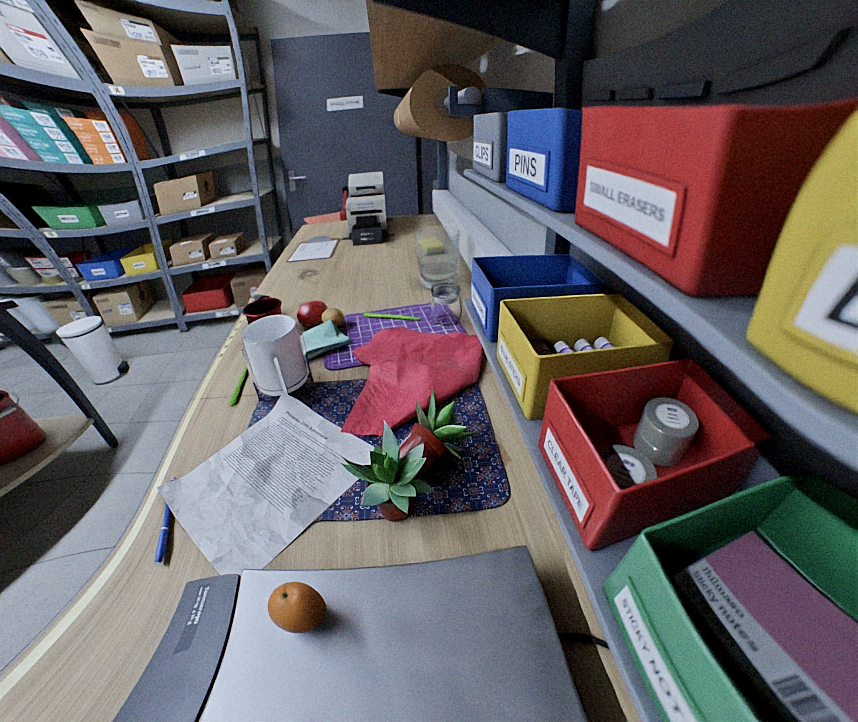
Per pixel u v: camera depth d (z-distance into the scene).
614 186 0.166
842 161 0.070
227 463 0.495
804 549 0.193
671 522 0.171
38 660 0.289
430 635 0.274
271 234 2.892
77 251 2.488
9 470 1.218
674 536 0.184
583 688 0.260
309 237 1.503
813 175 0.075
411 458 0.434
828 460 0.188
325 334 0.776
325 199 2.718
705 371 0.287
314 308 0.822
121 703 0.261
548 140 0.234
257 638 0.258
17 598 1.048
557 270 0.546
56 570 1.098
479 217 1.197
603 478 0.210
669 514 0.230
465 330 0.819
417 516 0.442
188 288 2.686
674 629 0.133
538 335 0.432
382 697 0.227
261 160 2.558
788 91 0.193
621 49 0.360
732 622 0.149
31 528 1.231
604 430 0.328
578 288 0.442
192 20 1.812
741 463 0.219
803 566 0.194
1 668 0.928
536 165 0.256
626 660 0.164
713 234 0.116
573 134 0.217
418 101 0.588
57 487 1.379
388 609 0.296
